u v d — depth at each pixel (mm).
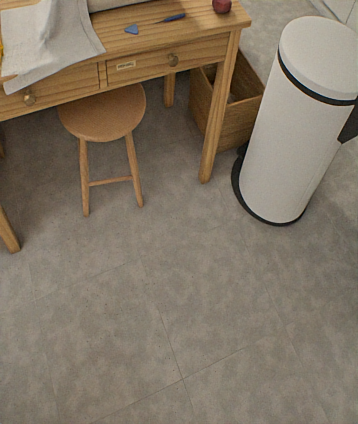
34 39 990
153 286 1487
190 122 1919
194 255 1566
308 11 2527
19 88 940
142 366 1338
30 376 1285
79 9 1008
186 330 1414
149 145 1824
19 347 1328
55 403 1252
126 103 1320
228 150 1852
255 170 1527
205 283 1511
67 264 1499
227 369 1357
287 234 1652
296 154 1323
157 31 1047
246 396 1317
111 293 1458
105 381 1302
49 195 1644
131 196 1677
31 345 1336
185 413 1274
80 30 1019
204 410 1284
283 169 1401
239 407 1297
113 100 1323
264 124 1375
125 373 1321
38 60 951
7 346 1326
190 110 1945
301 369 1377
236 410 1292
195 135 1880
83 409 1252
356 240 1667
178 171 1764
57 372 1301
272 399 1318
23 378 1280
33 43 982
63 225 1580
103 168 1737
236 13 1124
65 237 1554
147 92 1998
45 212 1602
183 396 1301
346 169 1863
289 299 1507
